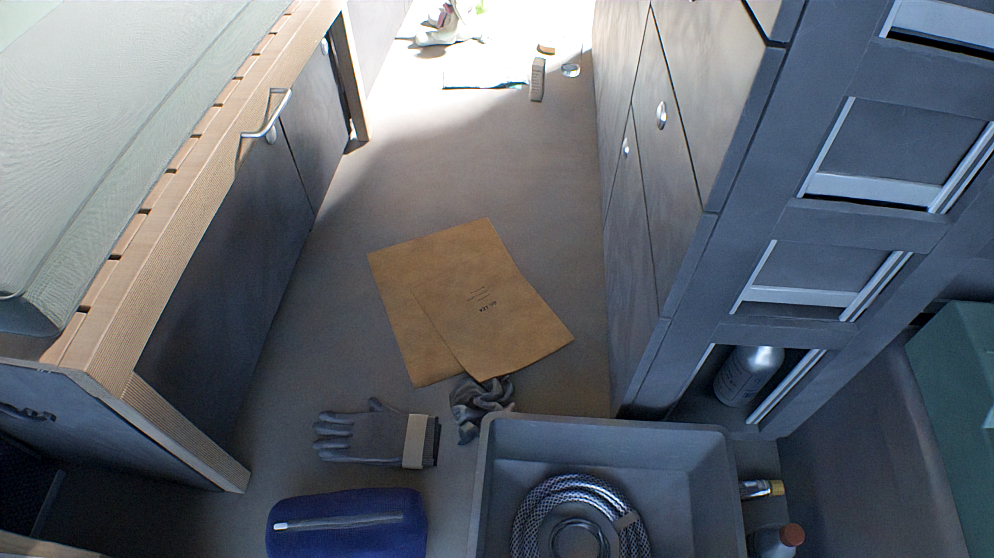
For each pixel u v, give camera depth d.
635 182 0.790
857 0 0.297
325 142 1.180
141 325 0.569
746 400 0.842
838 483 0.684
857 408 0.662
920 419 0.543
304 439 0.893
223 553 0.770
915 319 0.598
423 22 1.812
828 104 0.361
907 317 0.557
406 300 1.070
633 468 0.861
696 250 0.504
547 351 0.997
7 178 0.546
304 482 0.846
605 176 1.133
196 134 0.715
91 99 0.642
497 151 1.364
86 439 0.690
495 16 1.840
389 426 0.889
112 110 0.622
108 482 0.829
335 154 1.248
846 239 0.470
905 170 0.425
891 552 0.547
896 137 0.400
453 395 0.936
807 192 0.454
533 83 1.455
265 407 0.927
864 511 0.614
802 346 0.623
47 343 0.499
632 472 0.858
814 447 0.762
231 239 0.823
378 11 1.462
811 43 0.326
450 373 0.971
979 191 0.404
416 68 1.617
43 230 0.492
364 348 1.006
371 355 0.996
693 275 0.534
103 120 0.609
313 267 1.127
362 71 1.382
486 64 1.619
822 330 0.592
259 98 0.797
